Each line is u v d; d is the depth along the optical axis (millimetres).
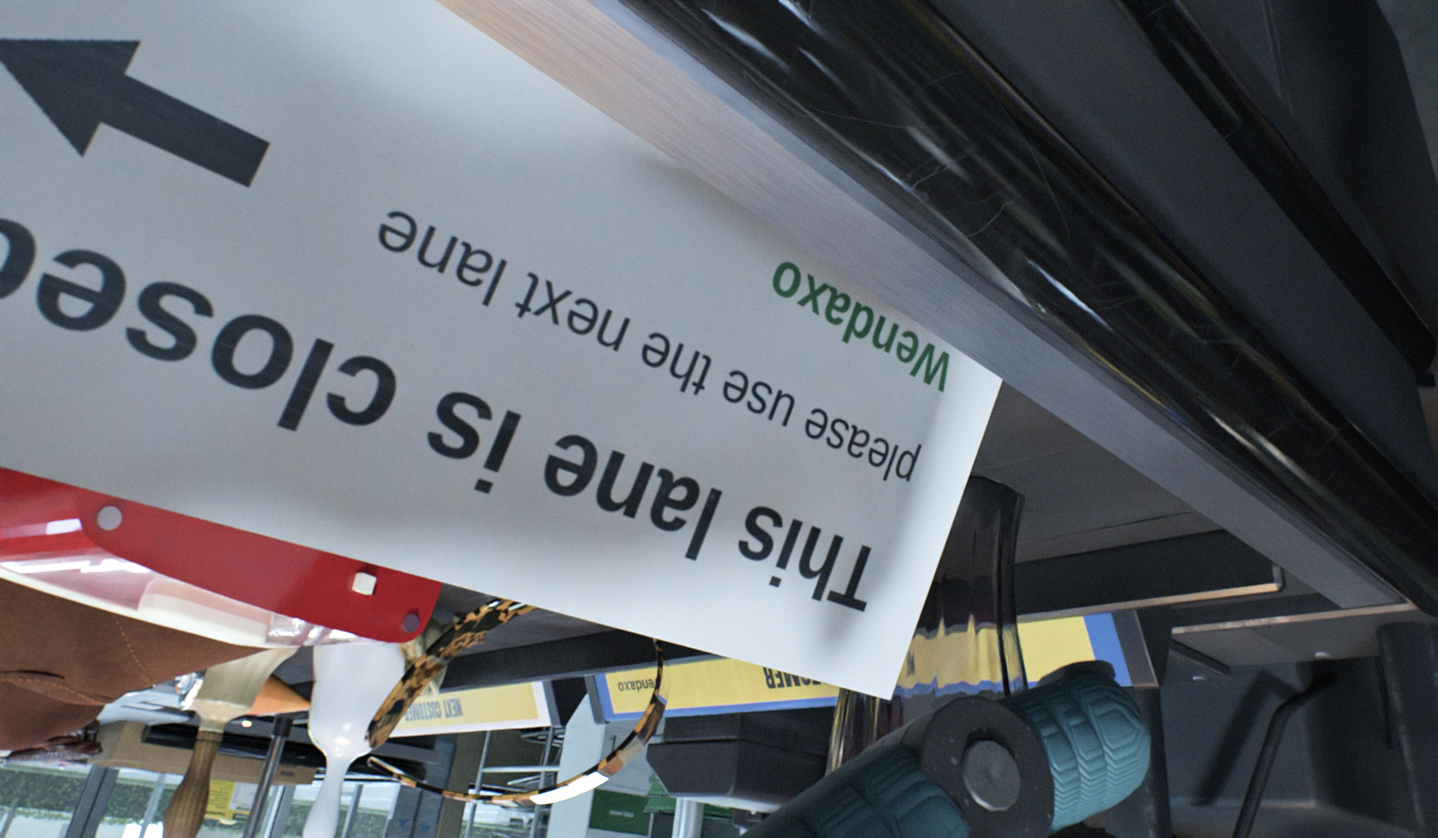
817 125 169
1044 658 449
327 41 173
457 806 6954
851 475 248
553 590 207
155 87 159
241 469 172
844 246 209
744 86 164
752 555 234
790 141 183
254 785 1888
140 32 158
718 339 223
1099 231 200
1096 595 416
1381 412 356
